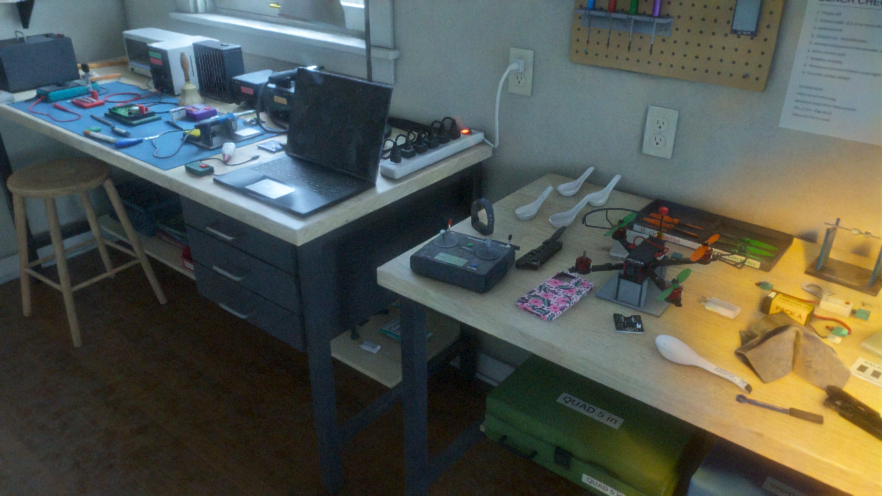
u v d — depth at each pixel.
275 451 1.933
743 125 1.437
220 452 1.929
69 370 2.256
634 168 1.631
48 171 2.343
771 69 1.365
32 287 2.724
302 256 1.470
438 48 1.872
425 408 1.509
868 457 0.884
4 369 2.260
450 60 1.861
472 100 1.863
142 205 2.941
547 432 1.577
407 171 1.637
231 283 1.694
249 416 2.060
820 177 1.379
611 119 1.623
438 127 1.975
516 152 1.832
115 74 2.470
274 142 1.835
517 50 1.711
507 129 1.824
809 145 1.371
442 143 1.743
